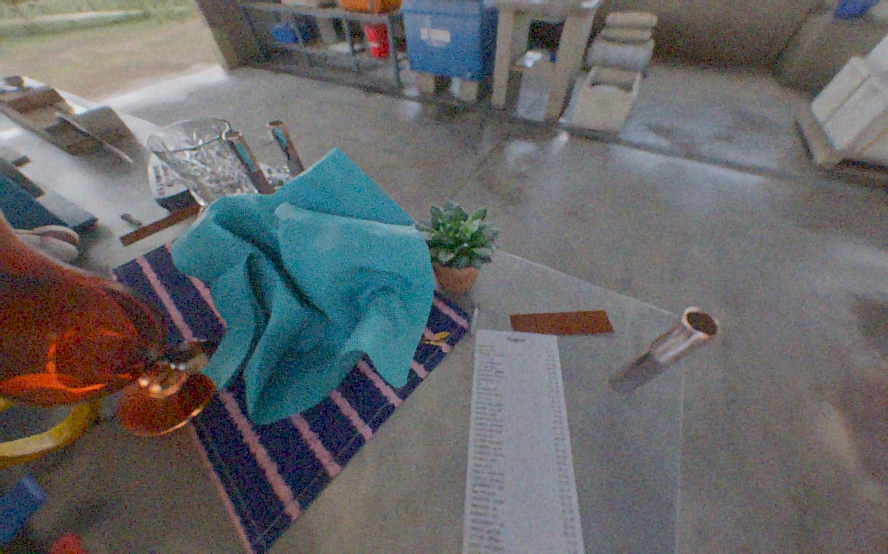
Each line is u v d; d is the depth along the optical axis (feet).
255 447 0.739
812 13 9.159
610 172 6.318
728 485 2.836
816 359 3.624
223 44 10.611
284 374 0.831
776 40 10.012
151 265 1.137
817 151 6.470
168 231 1.280
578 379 0.850
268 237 0.905
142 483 0.704
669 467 0.712
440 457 0.731
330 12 8.820
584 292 1.046
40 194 1.238
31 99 1.990
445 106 8.731
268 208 0.882
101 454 0.743
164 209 1.379
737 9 9.962
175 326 0.963
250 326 0.800
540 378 0.851
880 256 4.692
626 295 4.268
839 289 4.291
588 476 0.702
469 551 0.620
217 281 0.812
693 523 2.662
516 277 1.093
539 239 5.030
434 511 0.664
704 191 5.846
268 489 0.684
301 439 0.749
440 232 0.878
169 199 1.336
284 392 0.791
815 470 2.904
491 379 0.851
